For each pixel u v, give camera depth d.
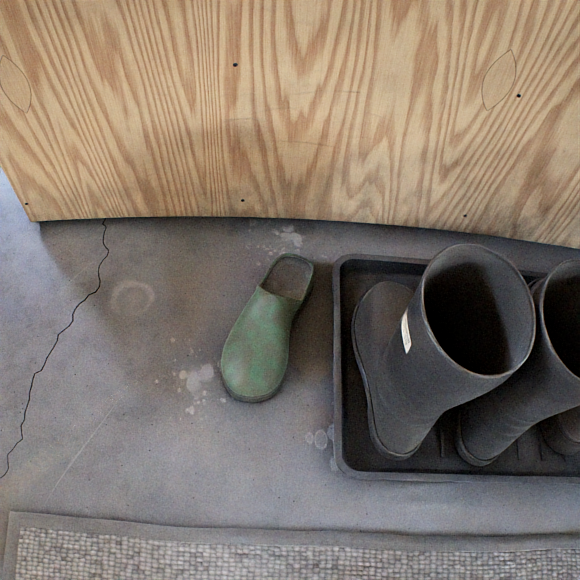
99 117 0.786
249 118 0.792
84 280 1.017
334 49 0.655
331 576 0.864
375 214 1.004
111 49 0.658
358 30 0.619
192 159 0.885
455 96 0.710
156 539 0.882
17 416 0.946
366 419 0.935
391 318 0.860
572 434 0.851
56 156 0.867
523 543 0.873
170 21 0.616
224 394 0.953
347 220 1.028
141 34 0.635
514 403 0.686
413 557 0.871
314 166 0.891
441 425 0.926
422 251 1.030
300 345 0.976
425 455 0.918
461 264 0.614
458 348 0.735
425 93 0.714
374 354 0.846
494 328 0.650
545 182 0.857
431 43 0.625
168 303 1.001
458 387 0.586
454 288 0.661
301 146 0.847
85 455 0.926
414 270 0.999
